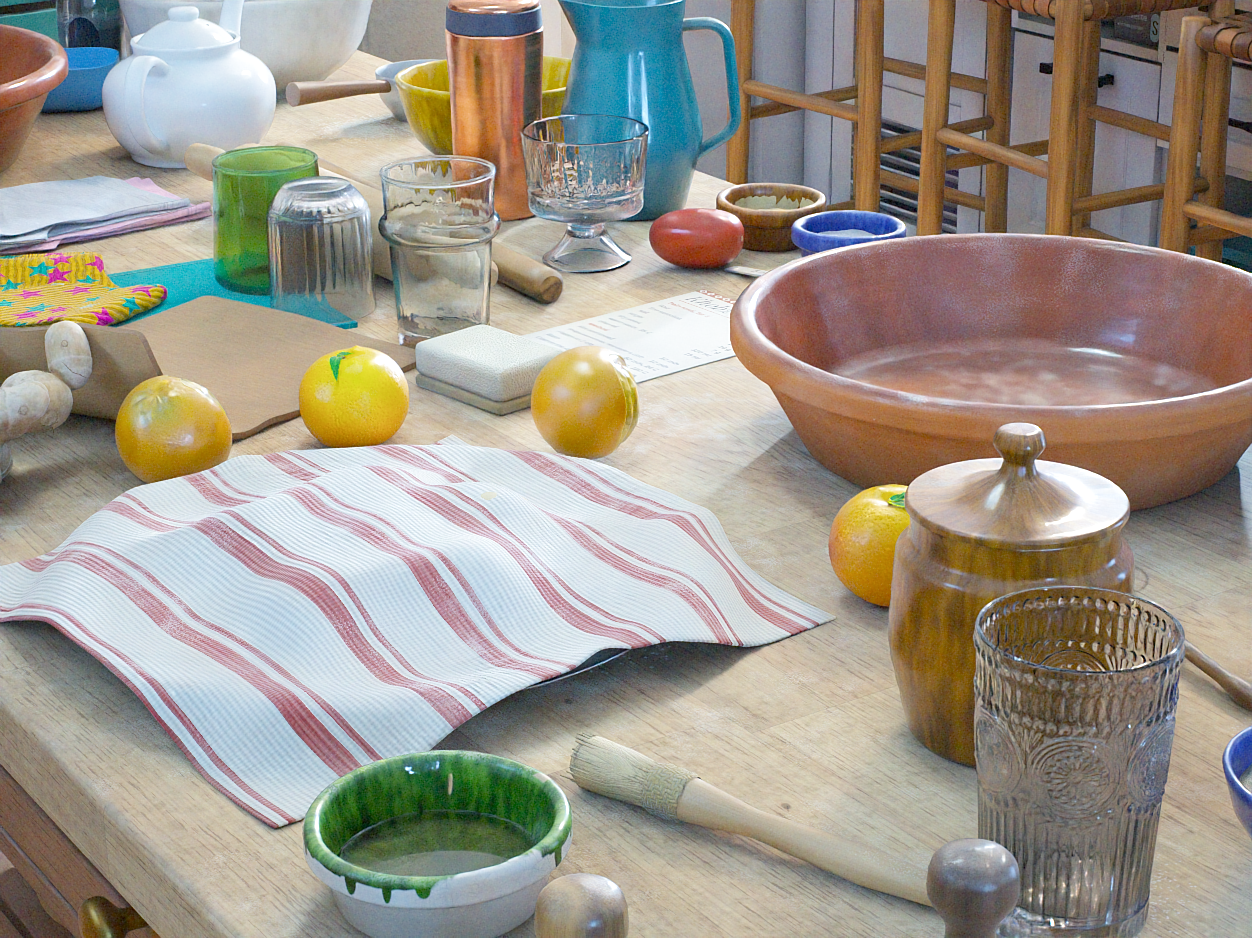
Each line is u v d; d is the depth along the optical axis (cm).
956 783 110.9
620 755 108.7
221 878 103.9
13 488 145.1
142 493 137.0
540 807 103.3
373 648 118.4
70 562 127.7
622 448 150.1
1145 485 137.7
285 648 118.2
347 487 131.8
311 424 148.3
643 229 194.4
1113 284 160.7
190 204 201.4
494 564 123.0
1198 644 123.9
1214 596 129.2
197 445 141.5
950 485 112.5
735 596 127.0
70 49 238.9
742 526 138.6
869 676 121.0
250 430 152.4
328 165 204.1
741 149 437.8
